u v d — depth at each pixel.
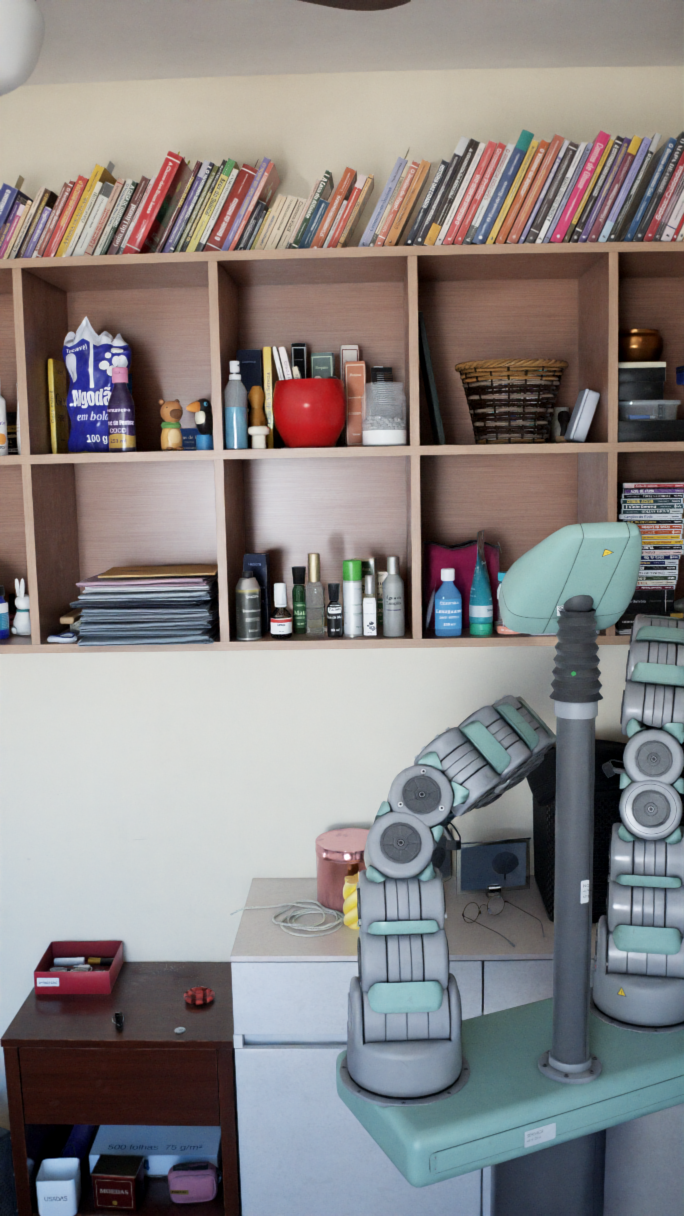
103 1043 2.327
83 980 2.529
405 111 2.414
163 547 2.559
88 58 2.275
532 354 2.475
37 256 2.272
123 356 2.293
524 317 2.464
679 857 1.677
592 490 2.342
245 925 2.390
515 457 2.507
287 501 2.536
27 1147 2.382
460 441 2.506
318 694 2.600
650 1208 2.294
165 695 2.612
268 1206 2.318
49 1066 2.345
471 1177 2.295
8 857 2.679
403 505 2.530
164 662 2.601
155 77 2.406
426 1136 1.423
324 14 2.078
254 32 2.160
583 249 2.122
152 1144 2.558
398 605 2.258
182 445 2.399
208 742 2.624
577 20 2.121
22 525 2.562
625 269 2.331
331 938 2.317
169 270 2.243
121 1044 2.326
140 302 2.484
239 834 2.654
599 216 2.140
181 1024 2.389
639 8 2.061
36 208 2.262
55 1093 2.354
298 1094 2.279
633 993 1.671
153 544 2.559
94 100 2.429
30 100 2.433
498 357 2.478
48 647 2.261
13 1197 2.400
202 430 2.248
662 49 2.280
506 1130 1.465
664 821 1.678
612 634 2.226
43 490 2.299
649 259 2.210
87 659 2.605
